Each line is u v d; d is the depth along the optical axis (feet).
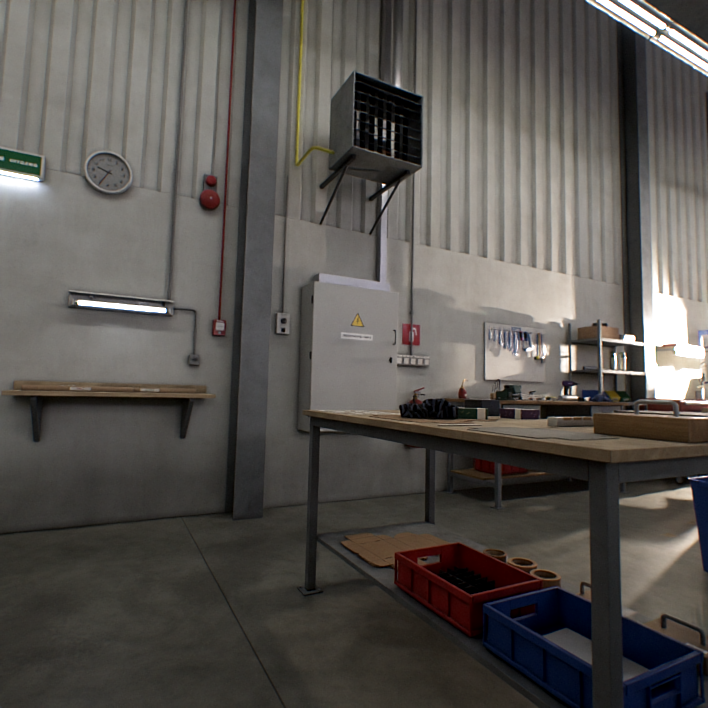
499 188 16.976
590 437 3.699
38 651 5.413
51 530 9.866
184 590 7.129
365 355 12.774
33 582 7.277
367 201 14.176
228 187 12.232
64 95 10.597
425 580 5.030
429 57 15.789
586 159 19.427
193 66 12.113
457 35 16.326
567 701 3.423
